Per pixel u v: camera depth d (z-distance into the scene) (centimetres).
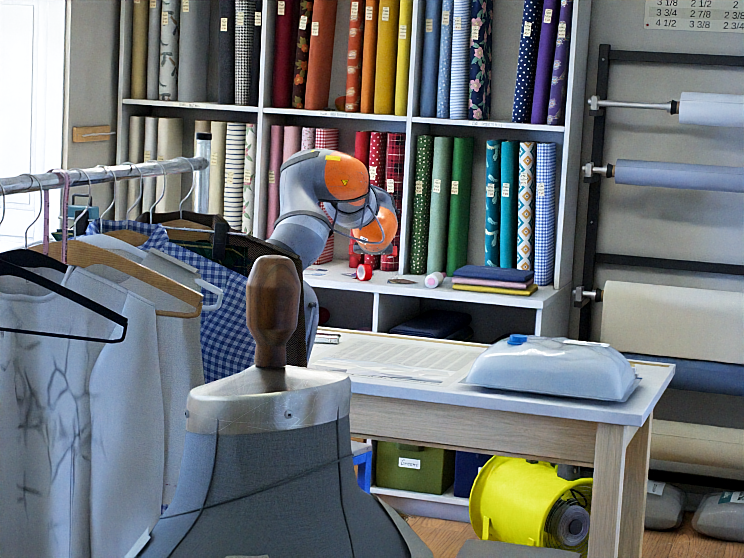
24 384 221.6
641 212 620.5
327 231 395.3
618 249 625.0
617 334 599.0
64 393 219.5
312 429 99.3
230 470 98.4
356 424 419.1
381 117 614.2
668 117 612.9
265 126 633.4
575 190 617.9
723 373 586.9
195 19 642.3
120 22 642.8
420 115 616.2
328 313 656.0
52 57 611.3
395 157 620.3
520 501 518.8
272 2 628.3
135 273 230.1
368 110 622.6
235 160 641.3
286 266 101.2
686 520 613.3
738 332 585.1
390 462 598.7
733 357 586.8
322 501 99.9
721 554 571.8
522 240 607.3
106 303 215.9
